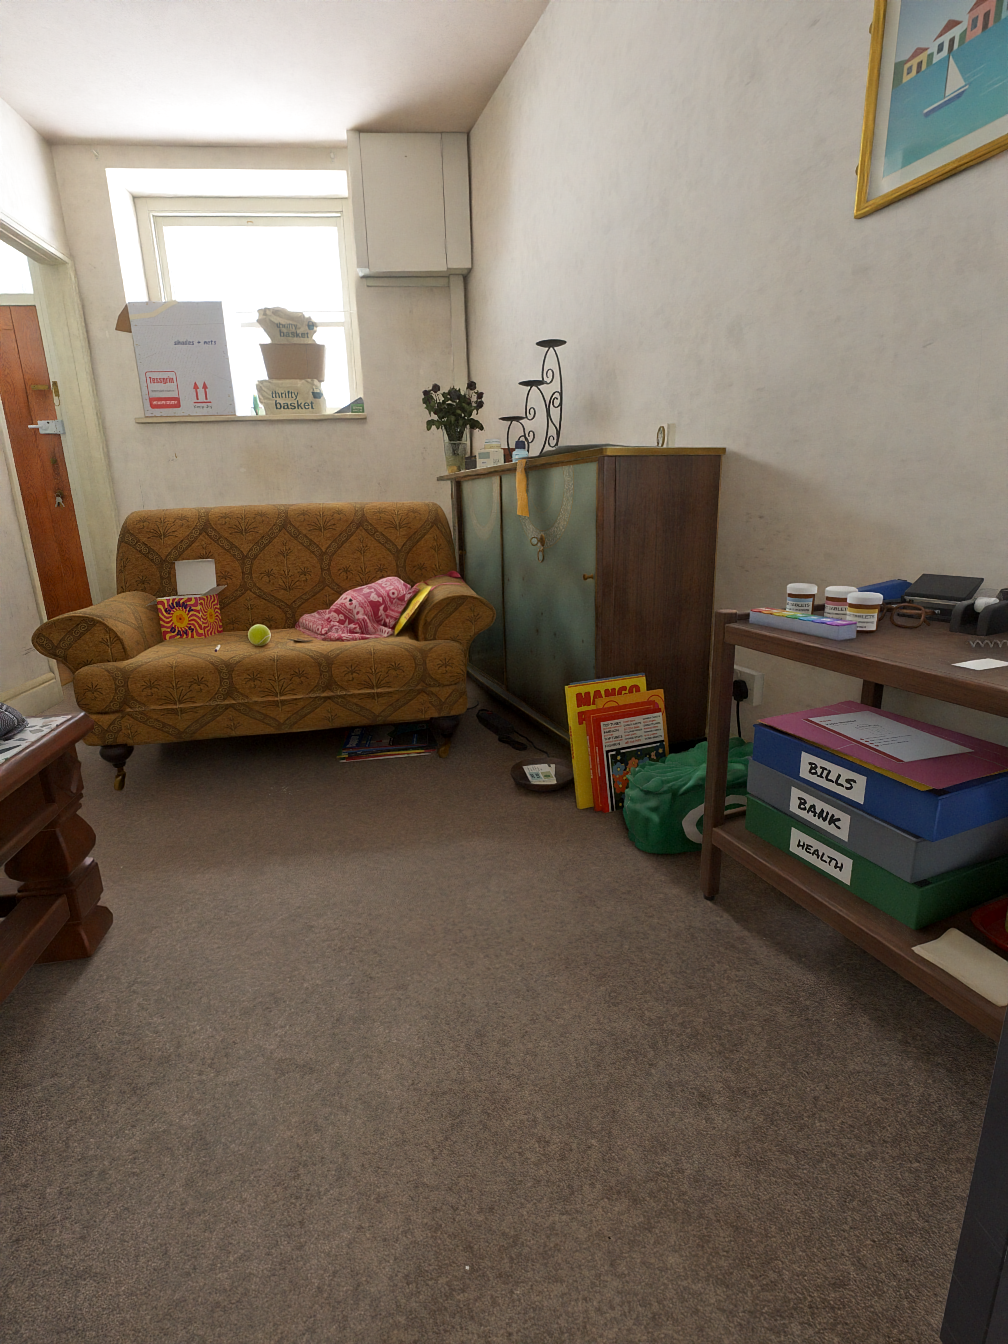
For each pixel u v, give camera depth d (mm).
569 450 1741
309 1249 720
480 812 1725
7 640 2577
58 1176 808
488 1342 635
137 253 3415
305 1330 649
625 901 1324
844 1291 667
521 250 2725
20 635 2658
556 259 2462
